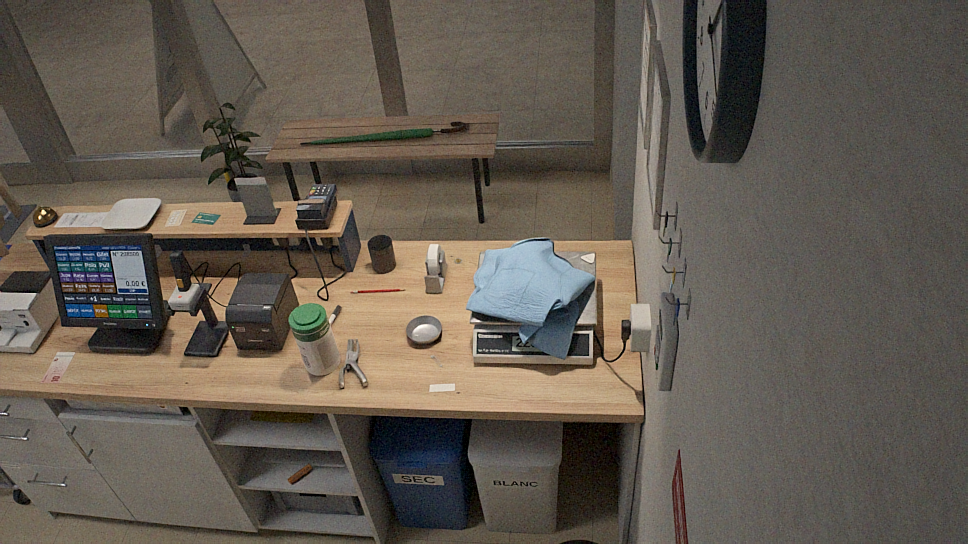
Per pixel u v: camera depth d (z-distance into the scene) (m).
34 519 2.899
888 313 0.401
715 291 0.953
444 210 4.170
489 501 2.558
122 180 4.732
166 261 2.581
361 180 4.460
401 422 2.507
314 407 2.061
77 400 2.184
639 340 1.855
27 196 4.718
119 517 2.748
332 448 2.273
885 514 0.395
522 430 2.440
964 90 0.311
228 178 4.488
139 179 4.716
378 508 2.637
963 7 0.307
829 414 0.499
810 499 0.535
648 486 1.822
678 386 1.304
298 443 2.291
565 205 4.107
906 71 0.372
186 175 4.655
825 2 0.500
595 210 4.052
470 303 2.093
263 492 2.712
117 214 2.488
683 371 1.244
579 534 2.681
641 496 2.016
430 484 2.515
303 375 2.138
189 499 2.570
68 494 2.676
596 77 3.900
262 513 2.700
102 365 2.234
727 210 0.874
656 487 1.634
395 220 4.144
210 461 2.374
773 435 0.650
